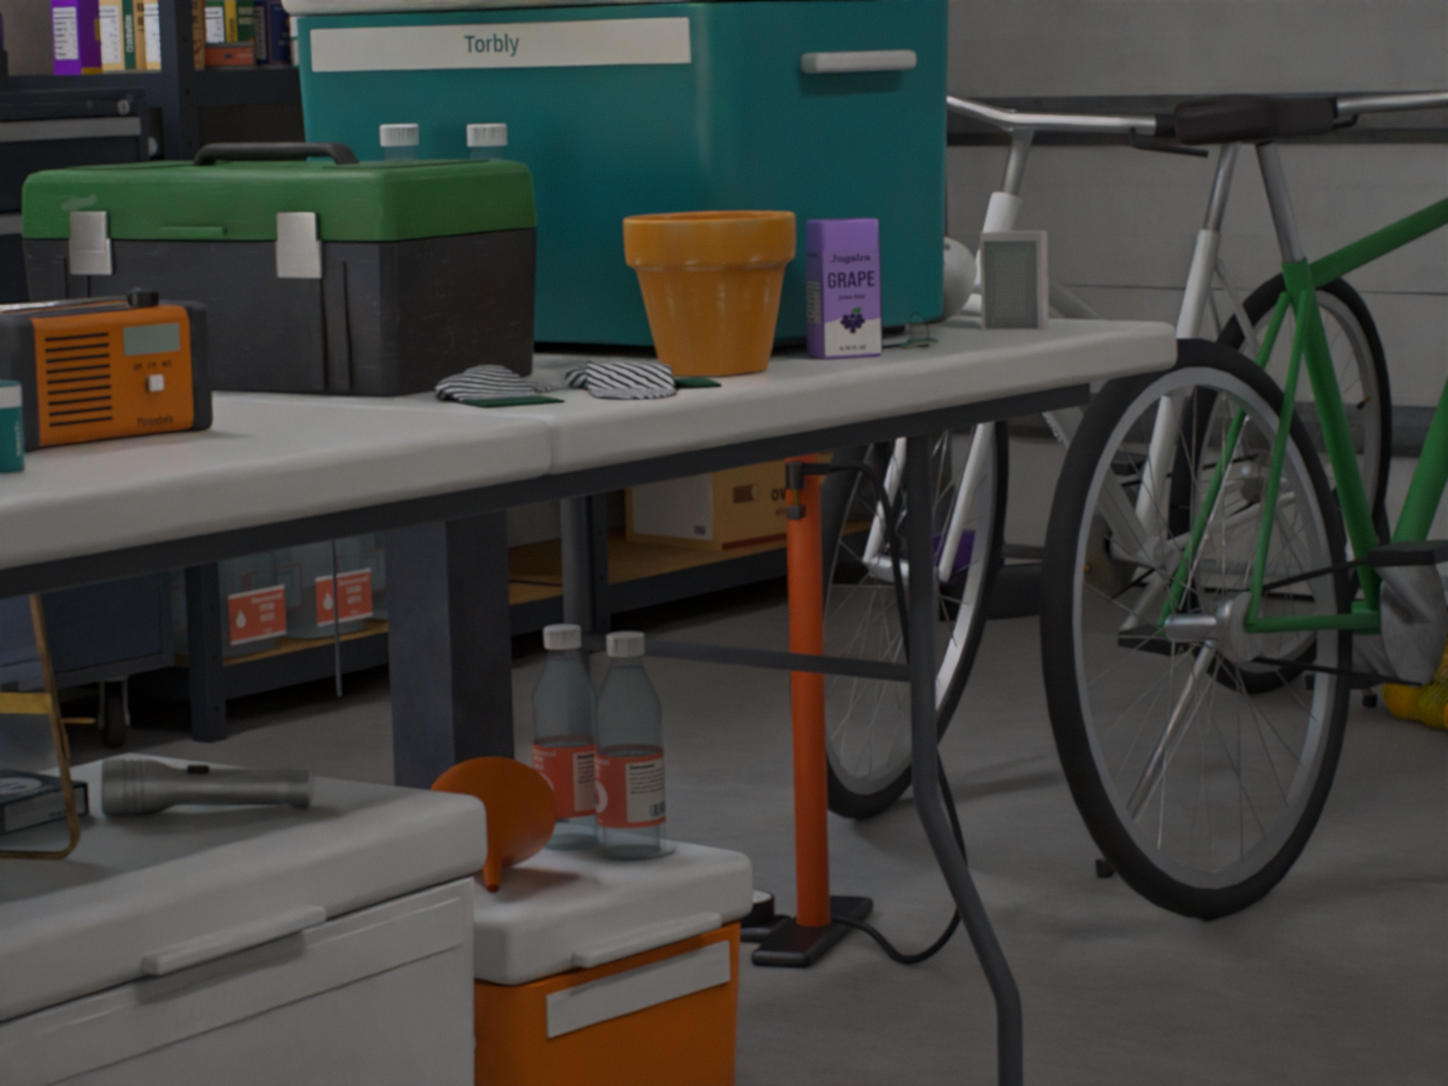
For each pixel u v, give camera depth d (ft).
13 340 8.315
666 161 10.236
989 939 11.124
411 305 9.458
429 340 9.536
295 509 8.166
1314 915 13.714
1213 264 17.188
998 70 22.020
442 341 9.584
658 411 9.188
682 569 20.672
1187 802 15.781
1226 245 21.221
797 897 13.542
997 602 20.842
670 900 10.768
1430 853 14.685
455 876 9.504
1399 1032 12.092
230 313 9.682
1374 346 18.663
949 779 16.407
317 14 10.998
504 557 13.661
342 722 18.211
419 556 13.519
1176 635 13.782
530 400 9.169
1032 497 22.255
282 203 9.529
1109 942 13.392
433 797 9.550
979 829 15.358
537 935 10.349
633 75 10.261
